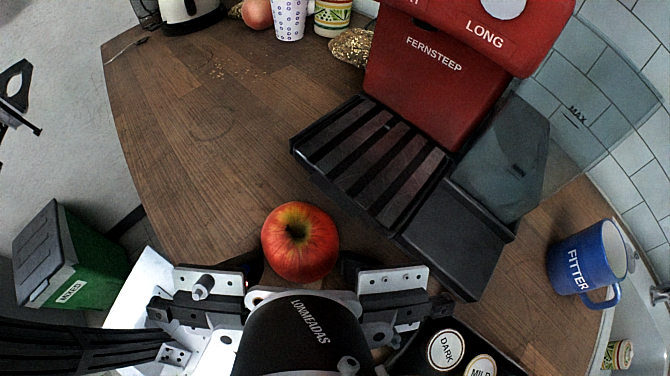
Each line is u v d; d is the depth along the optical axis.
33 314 0.413
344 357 0.055
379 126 0.266
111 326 0.441
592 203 0.284
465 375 0.139
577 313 0.185
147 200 0.230
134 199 0.976
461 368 0.151
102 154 0.704
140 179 0.243
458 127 0.224
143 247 1.006
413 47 0.203
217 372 0.444
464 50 0.169
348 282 0.173
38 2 0.215
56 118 0.463
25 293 0.338
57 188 0.577
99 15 0.403
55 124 0.469
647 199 0.204
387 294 0.122
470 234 0.210
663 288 0.142
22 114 0.159
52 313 0.530
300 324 0.071
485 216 0.207
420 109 0.247
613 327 0.239
